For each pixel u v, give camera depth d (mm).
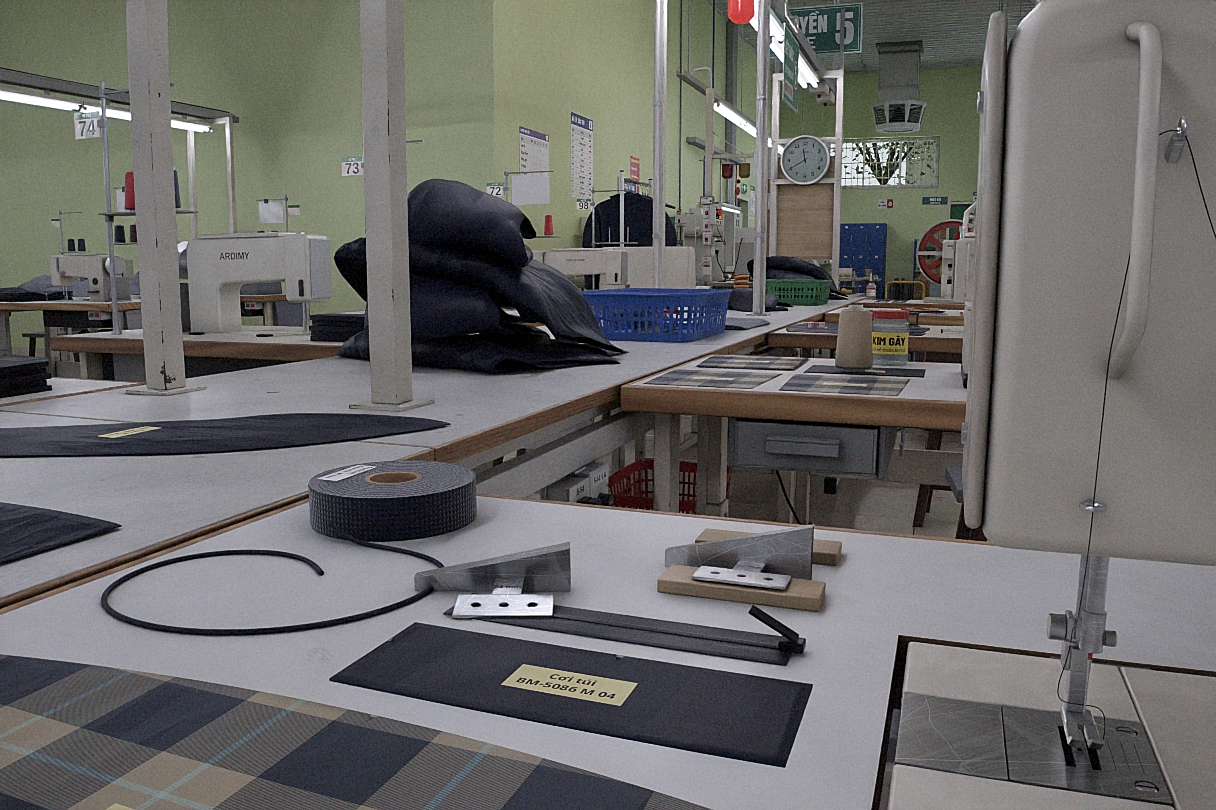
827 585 520
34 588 508
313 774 320
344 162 3573
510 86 7404
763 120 3329
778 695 381
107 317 4869
